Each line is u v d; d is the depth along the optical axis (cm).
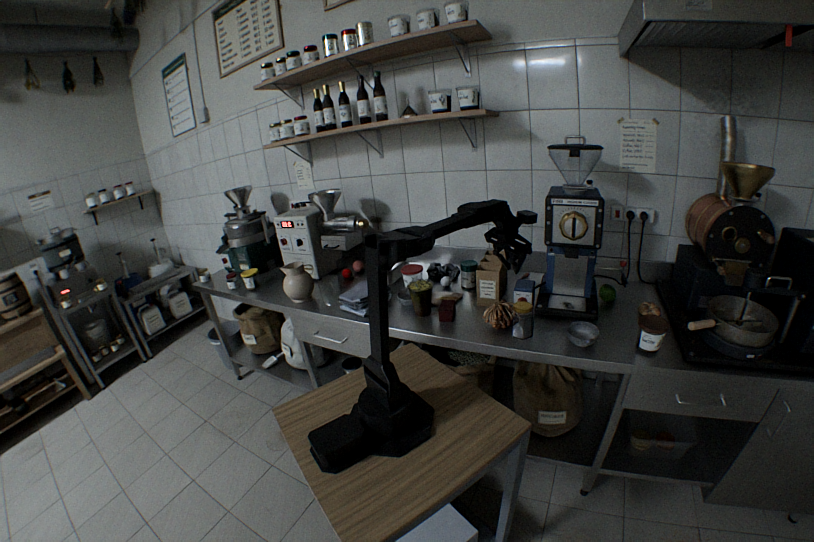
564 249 111.4
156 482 135.0
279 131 160.4
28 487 116.7
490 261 131.3
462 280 139.3
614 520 102.5
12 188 169.4
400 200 166.8
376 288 61.3
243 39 166.8
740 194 75.0
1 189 161.9
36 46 146.0
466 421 72.3
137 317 259.8
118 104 239.0
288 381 182.5
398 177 162.0
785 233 74.7
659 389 83.2
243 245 179.2
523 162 132.4
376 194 171.7
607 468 106.7
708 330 78.5
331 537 114.3
